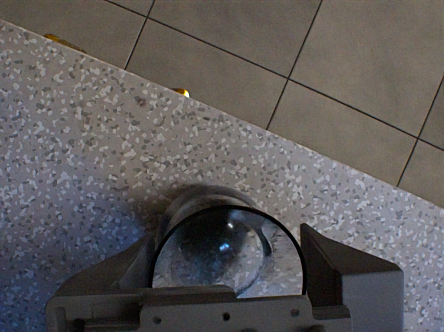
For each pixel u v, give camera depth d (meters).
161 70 1.200
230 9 1.197
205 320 0.180
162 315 0.180
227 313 0.186
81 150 0.326
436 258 0.355
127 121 0.327
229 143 0.334
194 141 0.332
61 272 0.334
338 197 0.344
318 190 0.342
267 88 1.226
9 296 0.333
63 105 0.322
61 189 0.328
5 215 0.327
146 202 0.333
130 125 0.327
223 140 0.333
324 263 0.218
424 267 0.355
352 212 0.346
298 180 0.340
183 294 0.193
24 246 0.330
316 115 1.242
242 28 1.205
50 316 0.193
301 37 1.218
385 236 0.350
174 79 1.205
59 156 0.325
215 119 0.331
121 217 0.333
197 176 0.334
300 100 1.235
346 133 1.253
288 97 1.232
